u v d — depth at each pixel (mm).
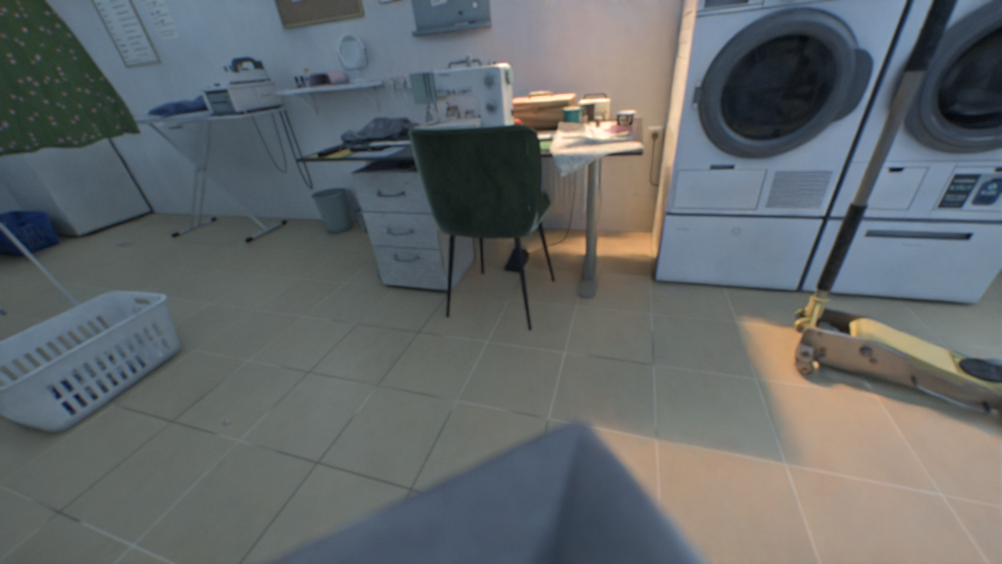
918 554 837
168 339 1667
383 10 2187
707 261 1749
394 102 2454
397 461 1150
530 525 299
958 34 1131
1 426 1425
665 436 1143
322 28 2347
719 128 1431
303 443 1238
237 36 2546
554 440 343
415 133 1337
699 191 1604
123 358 1636
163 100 3024
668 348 1471
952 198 1362
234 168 3174
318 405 1376
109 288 2388
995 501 913
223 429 1318
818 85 1562
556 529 305
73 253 3004
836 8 1204
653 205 2299
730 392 1263
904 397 1187
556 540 302
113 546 1006
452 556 280
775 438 1106
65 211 3196
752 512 940
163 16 2632
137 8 2664
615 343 1523
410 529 289
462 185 1367
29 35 1327
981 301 1547
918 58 911
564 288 1914
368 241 2678
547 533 301
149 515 1072
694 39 1349
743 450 1082
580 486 314
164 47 2764
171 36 2696
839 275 1610
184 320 1971
